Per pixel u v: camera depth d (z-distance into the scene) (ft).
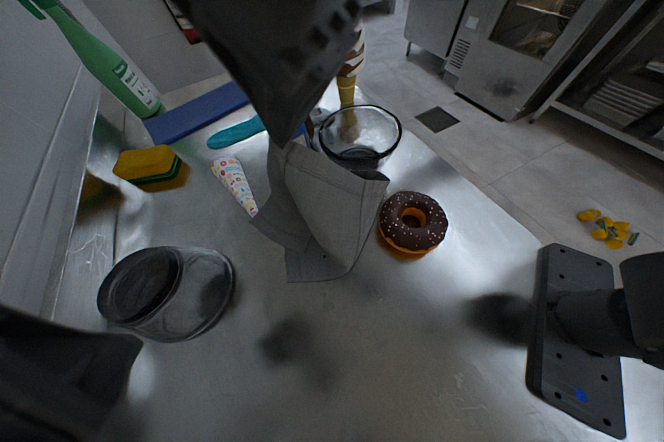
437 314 0.801
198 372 0.781
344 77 1.359
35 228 0.980
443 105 5.898
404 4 10.174
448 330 0.772
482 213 1.000
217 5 0.211
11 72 1.234
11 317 0.261
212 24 0.239
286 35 0.226
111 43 2.640
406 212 0.956
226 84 1.875
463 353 0.732
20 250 0.894
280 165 0.608
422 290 0.851
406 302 0.834
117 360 0.382
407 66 7.174
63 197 1.169
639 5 3.211
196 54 5.868
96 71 1.412
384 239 0.981
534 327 0.751
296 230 1.033
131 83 1.568
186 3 0.286
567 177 4.303
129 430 0.714
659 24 4.181
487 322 0.772
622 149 4.527
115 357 0.382
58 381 0.242
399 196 0.944
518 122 5.260
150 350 0.835
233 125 1.569
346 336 0.794
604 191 4.061
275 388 0.734
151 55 5.463
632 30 4.476
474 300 0.814
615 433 0.581
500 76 4.905
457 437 0.630
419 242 0.827
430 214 0.885
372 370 0.733
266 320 0.850
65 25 1.257
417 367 0.725
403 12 9.669
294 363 0.766
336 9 0.284
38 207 1.033
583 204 3.966
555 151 4.677
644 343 0.462
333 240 0.784
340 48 0.304
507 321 0.768
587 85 4.737
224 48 0.341
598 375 0.645
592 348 0.641
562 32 3.743
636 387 0.647
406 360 0.738
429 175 1.148
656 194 3.925
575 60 4.222
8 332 0.269
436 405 0.671
